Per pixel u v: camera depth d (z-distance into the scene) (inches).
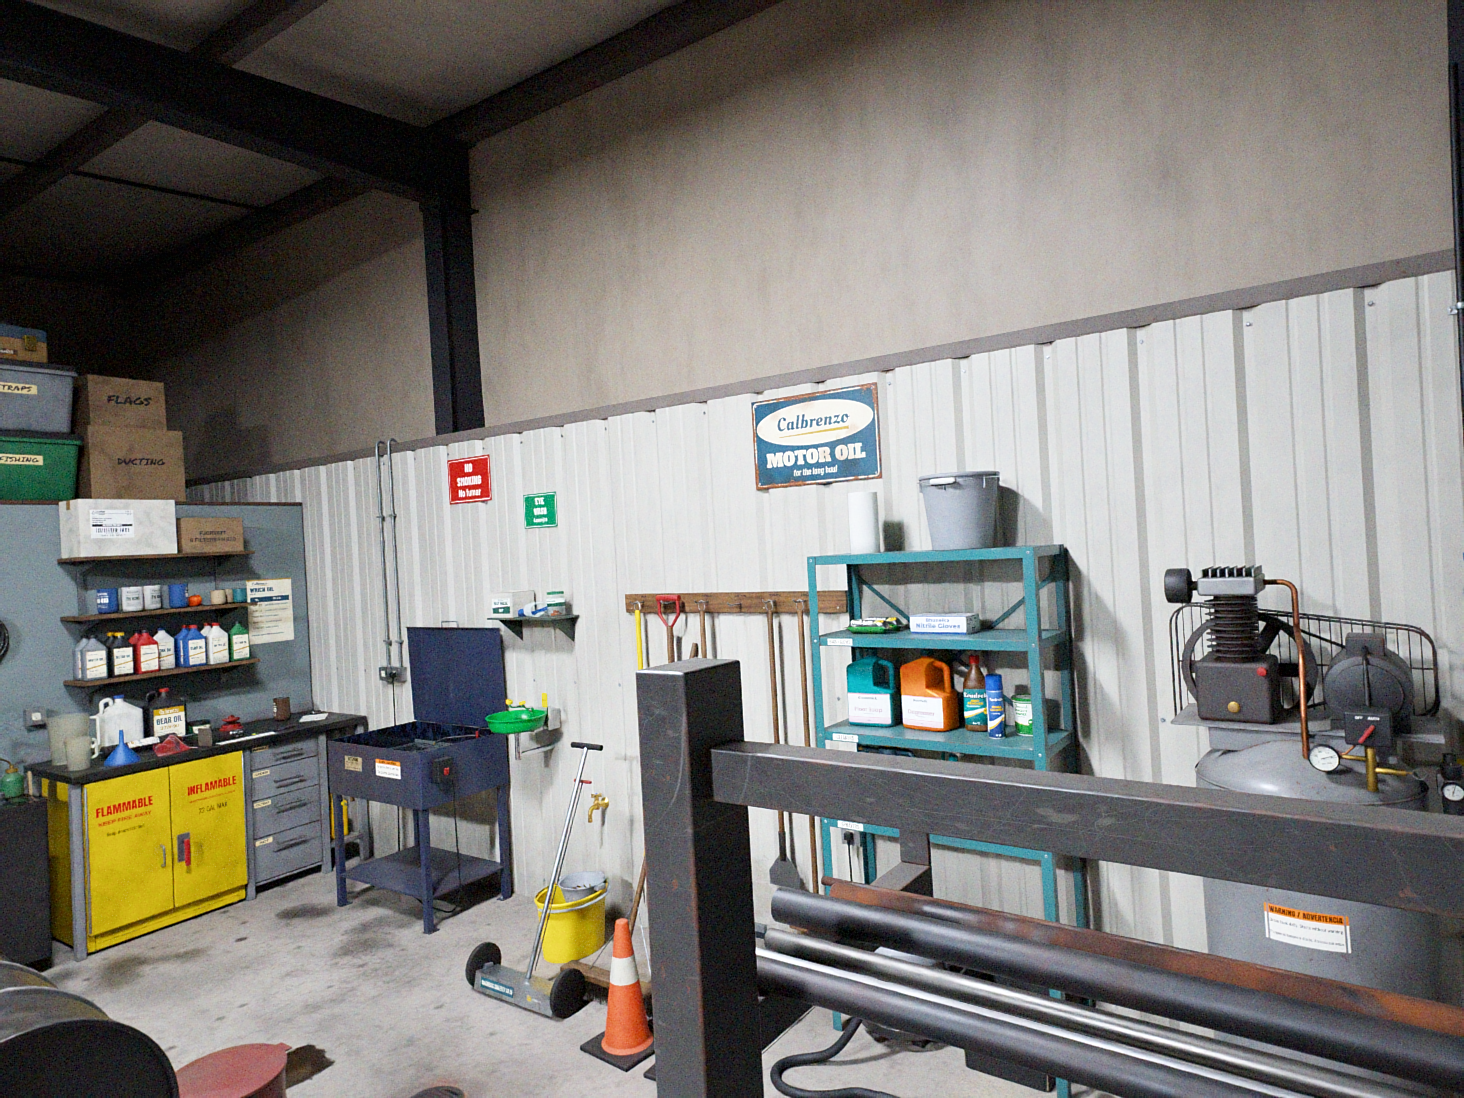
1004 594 131.13
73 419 214.94
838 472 145.76
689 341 178.48
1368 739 85.85
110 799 178.72
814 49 160.32
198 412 292.36
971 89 143.70
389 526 216.06
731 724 28.36
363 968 163.01
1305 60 119.05
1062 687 126.34
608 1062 128.10
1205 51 125.42
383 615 218.47
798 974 29.19
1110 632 122.83
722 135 171.92
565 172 196.16
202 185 237.56
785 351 165.76
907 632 132.62
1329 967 88.23
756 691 156.48
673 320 180.50
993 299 143.43
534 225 202.08
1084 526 124.34
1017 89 139.63
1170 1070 23.19
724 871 27.72
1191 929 118.42
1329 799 88.11
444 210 208.26
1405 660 105.02
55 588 194.10
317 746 213.86
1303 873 18.52
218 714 218.91
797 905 34.38
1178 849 19.81
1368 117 115.47
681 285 178.84
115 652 194.48
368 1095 124.67
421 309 225.84
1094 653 124.23
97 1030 79.01
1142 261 130.94
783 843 150.43
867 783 24.09
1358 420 106.66
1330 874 18.26
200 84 166.68
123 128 190.13
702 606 161.63
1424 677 103.96
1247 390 113.65
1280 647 111.70
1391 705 88.82
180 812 188.51
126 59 157.26
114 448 211.78
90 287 310.96
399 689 215.62
